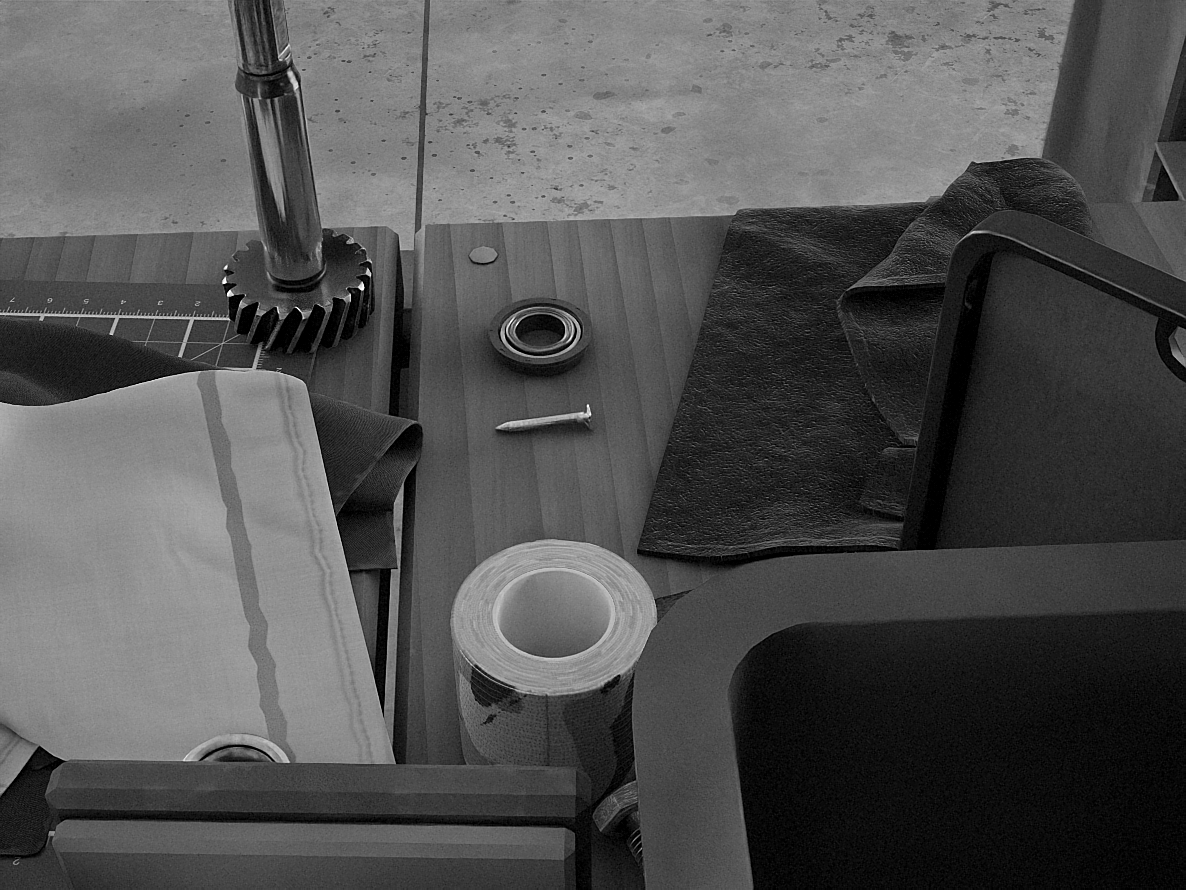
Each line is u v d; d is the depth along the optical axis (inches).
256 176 21.09
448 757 17.81
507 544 19.99
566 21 101.43
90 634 18.43
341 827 13.46
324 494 20.00
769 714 12.59
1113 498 14.83
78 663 18.17
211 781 13.58
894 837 13.72
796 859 13.79
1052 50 99.00
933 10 102.29
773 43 99.60
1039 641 12.41
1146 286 13.12
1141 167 57.11
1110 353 14.00
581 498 20.53
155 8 102.60
